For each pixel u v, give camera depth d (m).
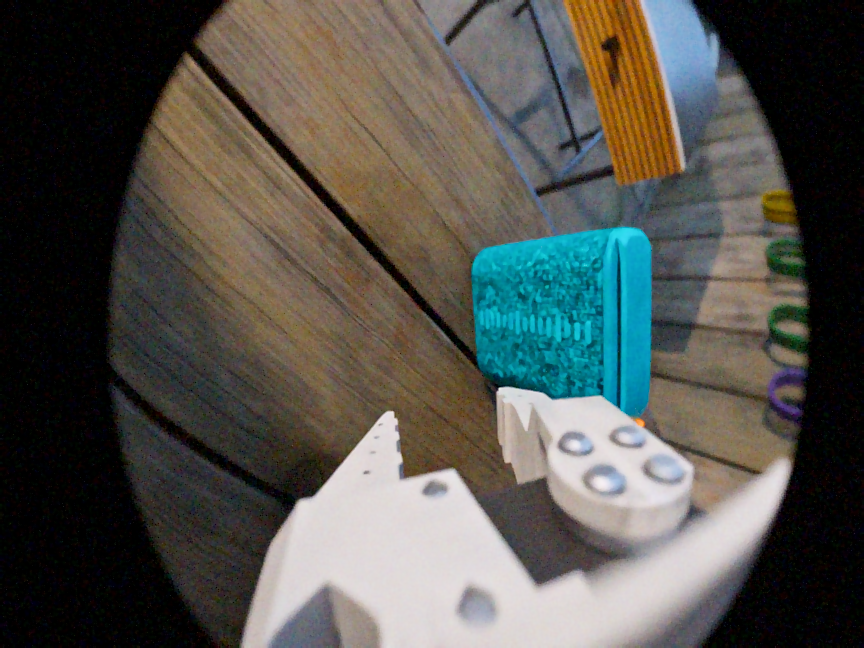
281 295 0.174
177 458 0.148
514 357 0.213
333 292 0.190
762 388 0.794
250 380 0.167
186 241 0.145
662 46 0.478
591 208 1.274
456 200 0.234
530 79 1.034
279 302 0.173
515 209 0.268
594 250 0.154
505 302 0.212
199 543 0.154
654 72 0.484
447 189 0.229
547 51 0.791
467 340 0.250
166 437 0.144
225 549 0.163
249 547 0.171
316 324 0.186
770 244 0.808
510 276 0.205
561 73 1.120
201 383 0.153
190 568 0.151
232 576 0.165
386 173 0.202
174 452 0.147
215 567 0.160
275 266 0.171
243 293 0.162
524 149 1.040
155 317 0.139
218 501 0.160
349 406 0.201
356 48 0.184
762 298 0.902
